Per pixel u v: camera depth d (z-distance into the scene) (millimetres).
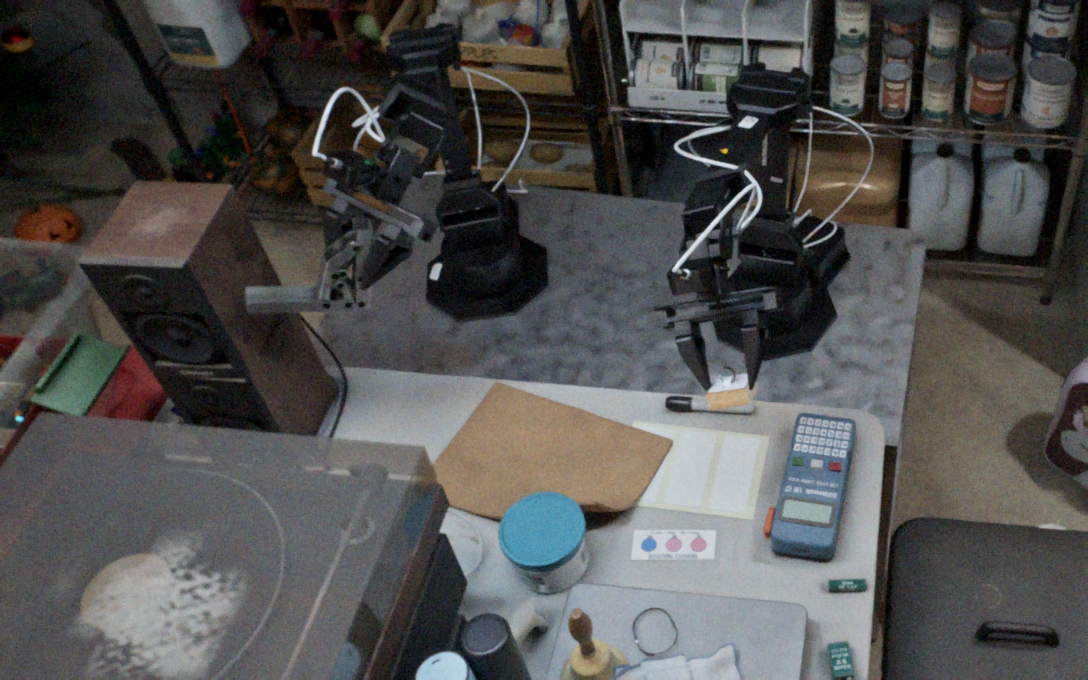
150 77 2560
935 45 2415
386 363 1803
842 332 1846
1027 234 2672
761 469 1565
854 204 2643
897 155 2712
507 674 1206
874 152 2688
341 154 1317
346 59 3027
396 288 1916
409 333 1846
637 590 1390
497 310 1868
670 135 2979
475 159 2928
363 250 1375
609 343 1831
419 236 1374
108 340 2714
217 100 3184
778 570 1460
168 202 1342
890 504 1811
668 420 1624
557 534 1404
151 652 1019
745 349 1300
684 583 1447
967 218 2672
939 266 2879
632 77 2437
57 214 2877
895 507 2390
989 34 2469
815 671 1366
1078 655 1493
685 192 2887
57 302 2799
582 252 1974
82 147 3210
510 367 1797
